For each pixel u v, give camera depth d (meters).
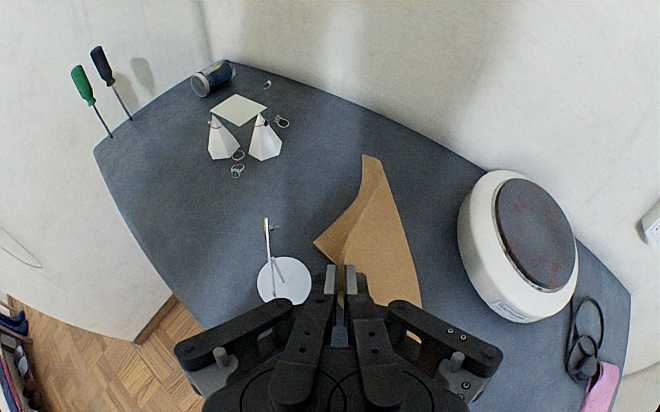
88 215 0.463
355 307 0.103
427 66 0.314
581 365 0.150
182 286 0.241
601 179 0.206
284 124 0.405
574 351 0.178
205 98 0.457
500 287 0.198
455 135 0.366
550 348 0.192
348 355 0.075
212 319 0.224
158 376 0.772
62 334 0.702
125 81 0.413
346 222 0.297
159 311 0.912
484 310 0.236
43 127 0.248
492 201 0.246
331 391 0.059
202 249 0.270
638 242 0.166
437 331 0.082
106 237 0.549
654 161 0.099
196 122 0.408
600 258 0.260
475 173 0.363
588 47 0.125
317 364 0.065
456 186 0.344
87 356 0.697
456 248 0.285
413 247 0.285
